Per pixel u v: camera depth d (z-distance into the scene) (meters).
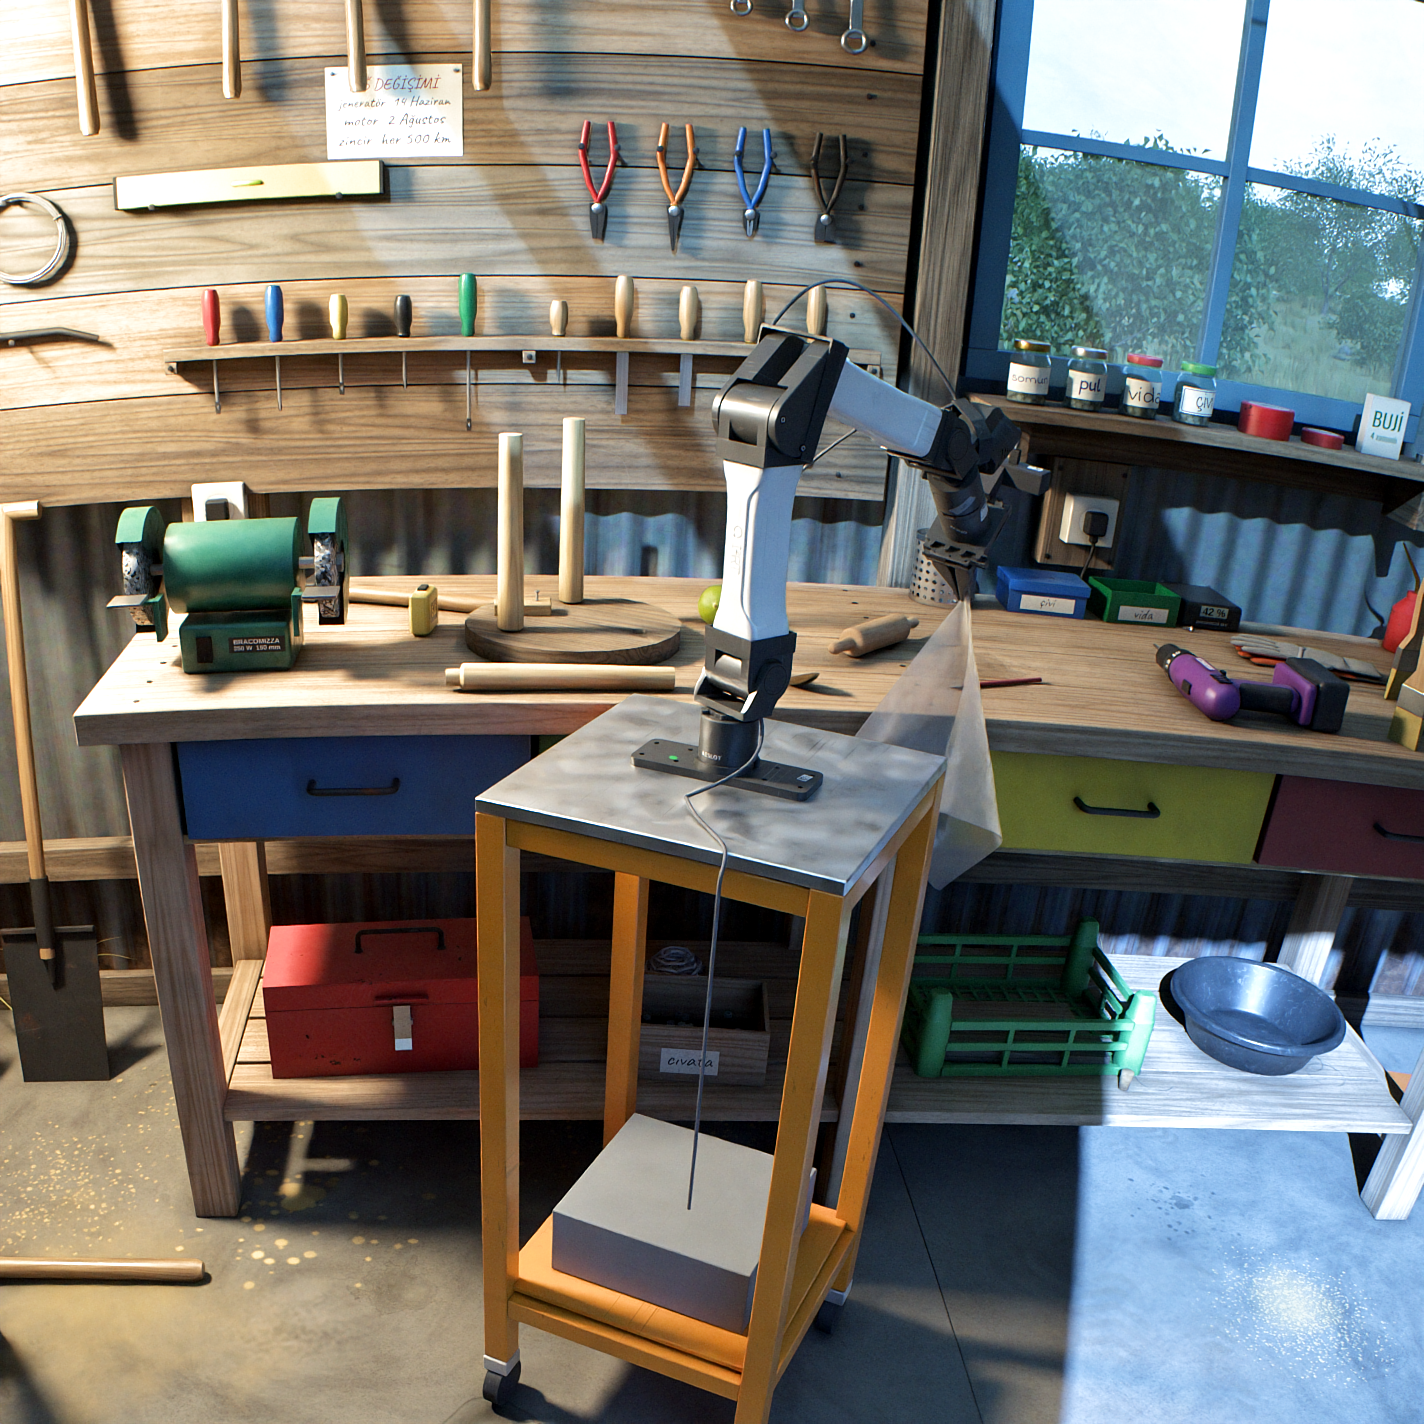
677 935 2.783
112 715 1.708
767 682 1.392
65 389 2.003
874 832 1.376
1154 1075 2.293
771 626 1.365
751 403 1.222
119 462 2.088
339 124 1.753
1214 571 2.260
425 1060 2.254
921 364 1.985
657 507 2.238
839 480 2.120
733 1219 1.815
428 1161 2.433
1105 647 2.007
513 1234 1.812
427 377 2.016
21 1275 2.177
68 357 1.969
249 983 2.528
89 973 2.521
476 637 1.845
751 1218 1.817
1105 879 2.620
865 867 1.337
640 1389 2.029
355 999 2.171
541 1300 1.866
